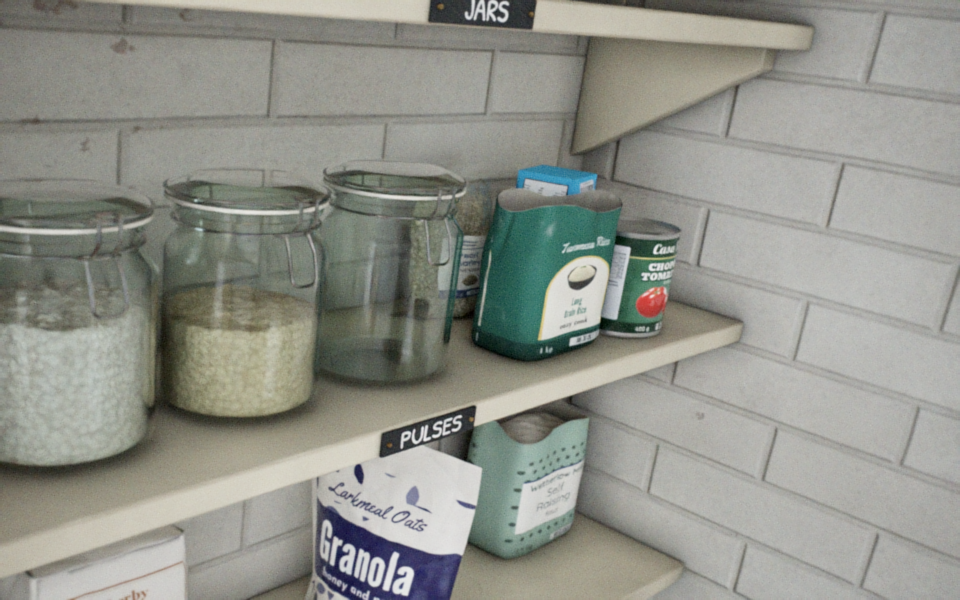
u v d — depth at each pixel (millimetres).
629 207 1056
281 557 967
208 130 753
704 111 979
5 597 691
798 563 1000
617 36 699
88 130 688
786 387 974
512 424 1071
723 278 998
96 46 672
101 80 683
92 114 686
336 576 865
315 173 838
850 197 899
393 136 884
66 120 675
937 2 823
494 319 818
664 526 1101
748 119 951
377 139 872
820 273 931
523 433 1052
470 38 909
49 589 673
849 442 942
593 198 863
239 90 760
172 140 735
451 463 801
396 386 743
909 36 842
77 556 688
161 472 583
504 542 1048
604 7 678
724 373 1017
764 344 982
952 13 817
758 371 991
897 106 858
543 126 1021
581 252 811
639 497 1116
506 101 970
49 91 661
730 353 1008
